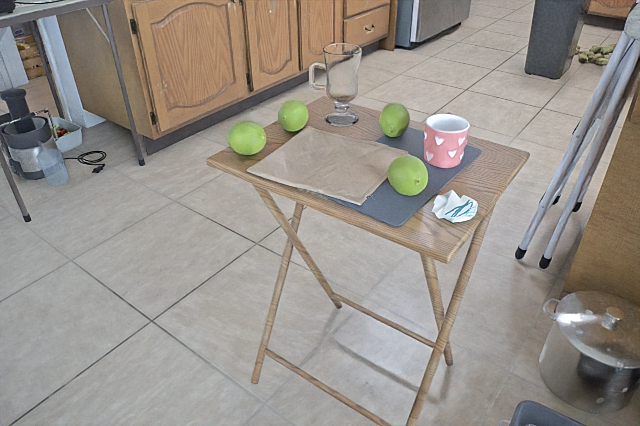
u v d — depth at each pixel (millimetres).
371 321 1430
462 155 832
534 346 1344
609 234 1237
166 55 2058
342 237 1758
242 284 1564
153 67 2025
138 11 1880
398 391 1235
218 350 1348
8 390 1240
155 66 2031
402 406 1200
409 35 3478
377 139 932
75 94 2459
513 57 3424
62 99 2544
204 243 1738
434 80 3049
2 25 1532
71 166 2210
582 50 3438
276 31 2545
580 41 3761
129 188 2047
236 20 2298
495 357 1316
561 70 3018
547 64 3022
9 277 1598
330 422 1167
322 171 828
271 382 1262
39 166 2076
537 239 1734
